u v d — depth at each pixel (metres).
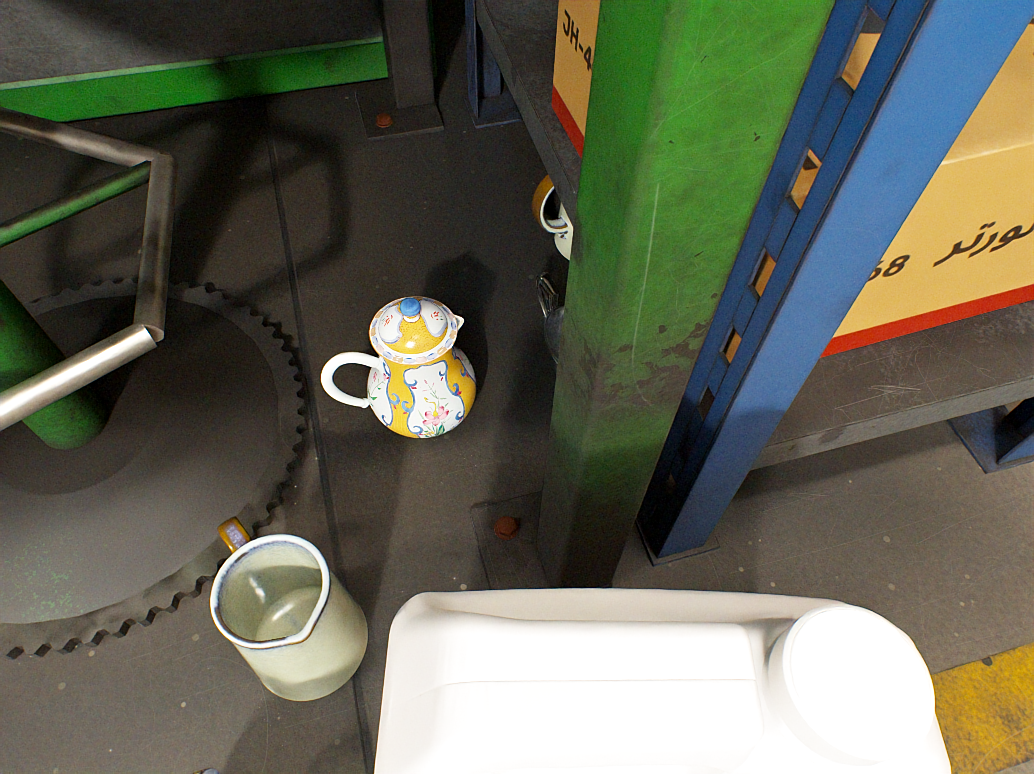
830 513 0.566
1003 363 0.463
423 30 0.754
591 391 0.300
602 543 0.446
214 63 0.773
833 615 0.213
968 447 0.599
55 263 0.686
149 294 0.400
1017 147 0.345
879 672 0.205
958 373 0.457
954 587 0.536
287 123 0.810
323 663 0.444
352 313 0.663
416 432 0.556
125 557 0.515
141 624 0.500
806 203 0.270
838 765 0.210
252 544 0.425
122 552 0.516
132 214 0.725
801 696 0.200
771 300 0.308
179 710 0.476
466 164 0.781
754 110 0.197
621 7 0.191
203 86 0.790
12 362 0.462
